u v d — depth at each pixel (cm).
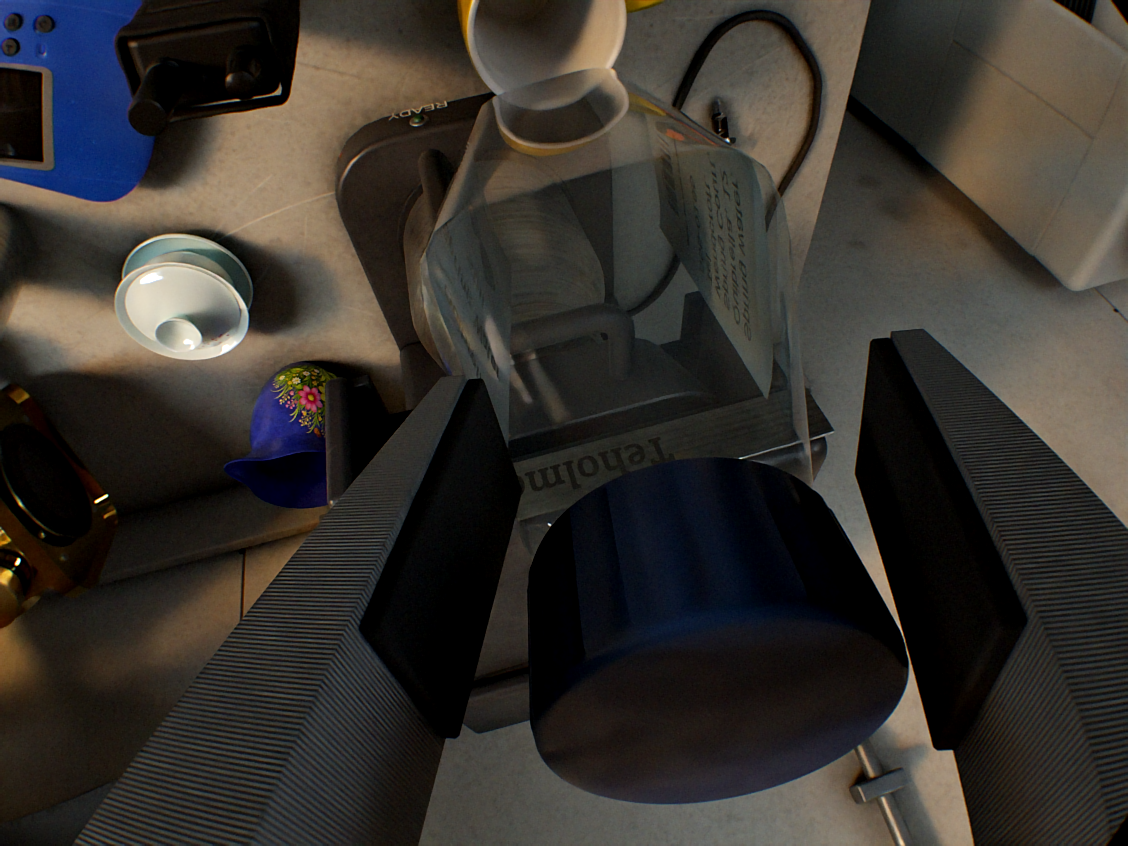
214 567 66.4
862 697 5.0
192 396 57.7
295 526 66.0
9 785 52.4
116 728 56.2
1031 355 72.3
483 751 52.9
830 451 67.4
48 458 49.3
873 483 5.9
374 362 60.5
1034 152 72.2
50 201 39.3
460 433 6.0
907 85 91.6
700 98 46.7
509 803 50.1
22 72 29.6
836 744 5.5
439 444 5.9
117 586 65.9
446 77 40.9
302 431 51.2
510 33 37.9
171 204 42.5
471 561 6.0
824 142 52.7
